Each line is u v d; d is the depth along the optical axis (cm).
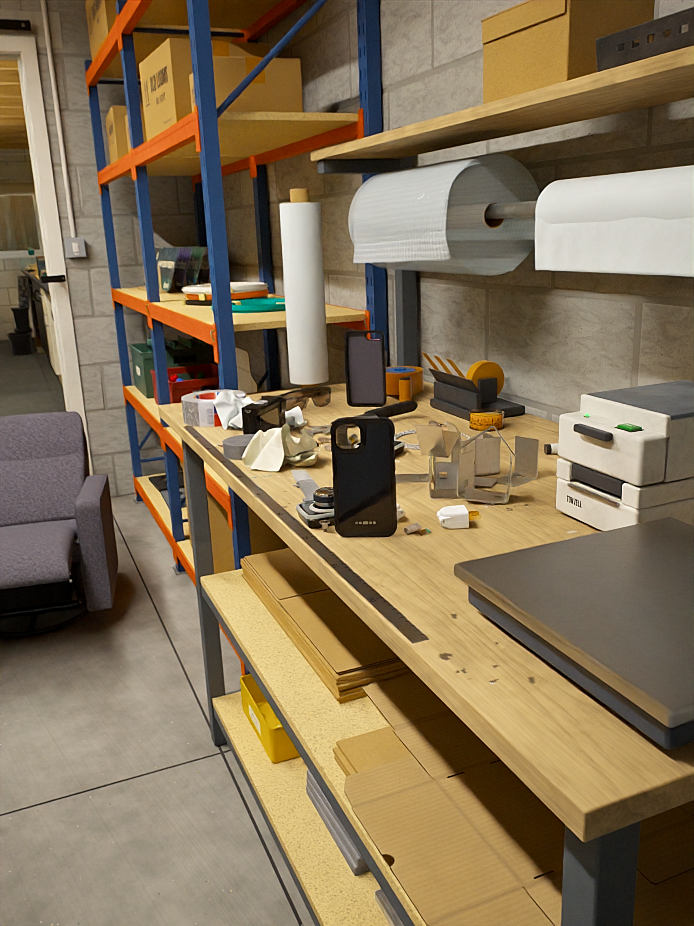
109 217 361.4
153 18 255.5
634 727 61.5
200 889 161.5
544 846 100.4
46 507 297.5
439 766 116.0
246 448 134.2
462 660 72.0
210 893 160.4
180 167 323.2
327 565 93.6
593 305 141.4
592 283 140.6
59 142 357.9
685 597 71.0
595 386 143.9
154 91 246.3
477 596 78.7
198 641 260.0
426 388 192.4
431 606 82.4
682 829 102.2
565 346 150.0
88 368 387.6
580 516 102.2
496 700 65.8
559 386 153.3
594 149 135.3
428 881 95.8
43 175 358.7
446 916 90.9
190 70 229.2
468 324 180.1
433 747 120.3
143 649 256.4
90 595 260.8
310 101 243.8
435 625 78.5
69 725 217.9
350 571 91.5
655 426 92.6
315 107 241.0
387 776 114.4
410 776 114.2
